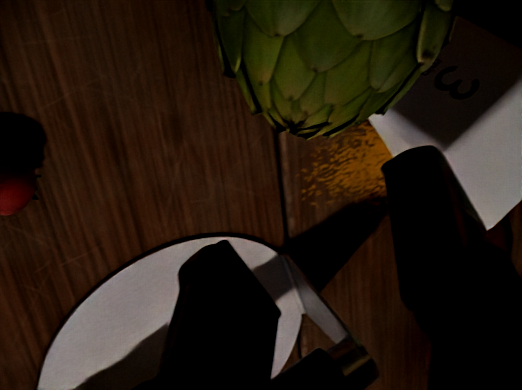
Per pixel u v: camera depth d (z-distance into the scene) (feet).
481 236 0.498
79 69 1.072
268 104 0.934
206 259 0.603
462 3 1.354
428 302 0.431
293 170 1.358
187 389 0.510
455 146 1.185
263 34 0.904
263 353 0.593
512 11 1.423
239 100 1.228
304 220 1.433
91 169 1.160
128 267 1.278
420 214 0.497
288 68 0.901
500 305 0.414
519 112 1.209
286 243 1.447
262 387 0.569
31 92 1.054
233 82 1.205
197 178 1.265
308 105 0.915
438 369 0.392
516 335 0.420
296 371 1.305
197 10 1.114
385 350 1.769
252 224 1.375
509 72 1.205
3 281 1.184
